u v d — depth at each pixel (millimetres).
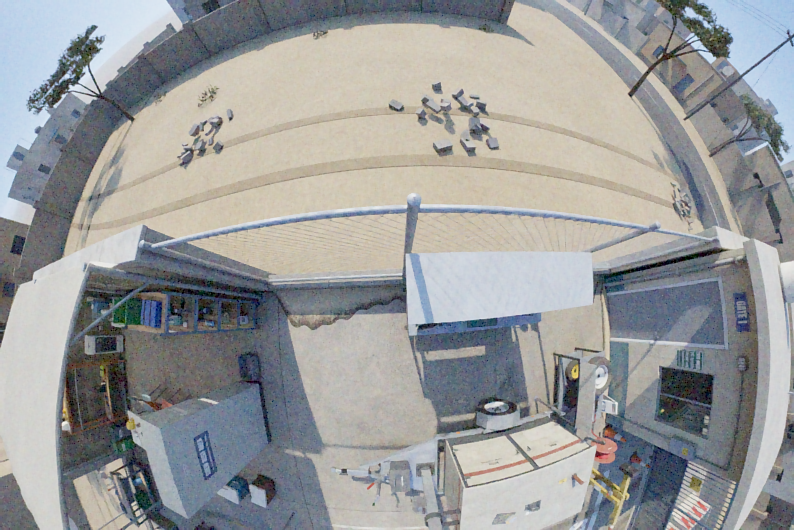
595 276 3026
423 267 1321
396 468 1958
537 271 1329
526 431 1975
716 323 956
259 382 2691
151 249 903
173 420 1112
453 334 2880
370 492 2408
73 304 443
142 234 852
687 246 1200
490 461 1592
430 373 2787
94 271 595
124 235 833
